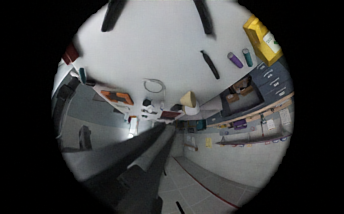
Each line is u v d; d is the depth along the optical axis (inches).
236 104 44.15
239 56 2.84
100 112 32.75
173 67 5.83
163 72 6.45
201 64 5.15
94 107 25.14
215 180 27.21
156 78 7.29
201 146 81.19
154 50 3.97
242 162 19.62
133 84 7.98
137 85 8.28
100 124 32.01
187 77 7.07
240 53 2.52
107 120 43.28
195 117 49.00
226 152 40.89
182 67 5.78
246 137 26.96
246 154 20.22
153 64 5.38
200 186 25.39
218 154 49.09
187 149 115.19
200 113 48.51
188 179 39.89
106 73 4.89
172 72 6.46
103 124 36.36
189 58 4.72
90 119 20.50
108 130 43.60
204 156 67.89
